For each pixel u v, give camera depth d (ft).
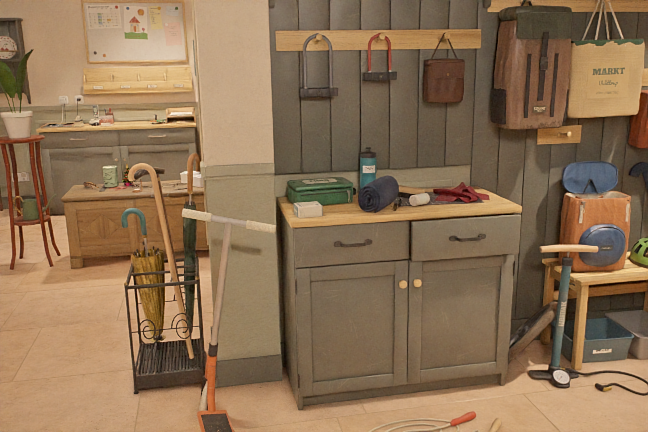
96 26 19.636
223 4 7.979
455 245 8.176
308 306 8.093
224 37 8.073
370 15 8.702
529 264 10.103
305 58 8.509
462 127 9.344
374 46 8.797
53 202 19.169
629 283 10.412
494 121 9.081
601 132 9.813
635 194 10.190
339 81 8.828
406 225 8.101
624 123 9.855
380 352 8.479
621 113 9.367
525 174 9.723
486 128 9.422
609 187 9.635
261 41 8.174
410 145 9.249
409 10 8.792
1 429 8.163
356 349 8.398
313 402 8.611
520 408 8.460
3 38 19.192
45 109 19.885
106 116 19.858
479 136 9.429
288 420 8.265
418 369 8.626
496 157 9.562
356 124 9.018
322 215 7.940
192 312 9.800
